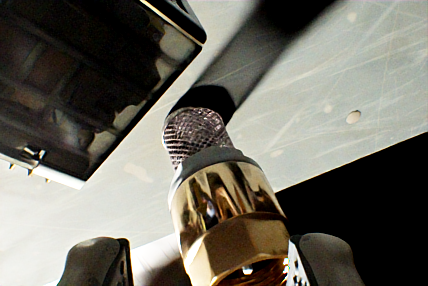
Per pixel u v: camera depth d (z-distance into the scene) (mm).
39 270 193
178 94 153
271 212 114
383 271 2236
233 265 103
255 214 111
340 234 2151
